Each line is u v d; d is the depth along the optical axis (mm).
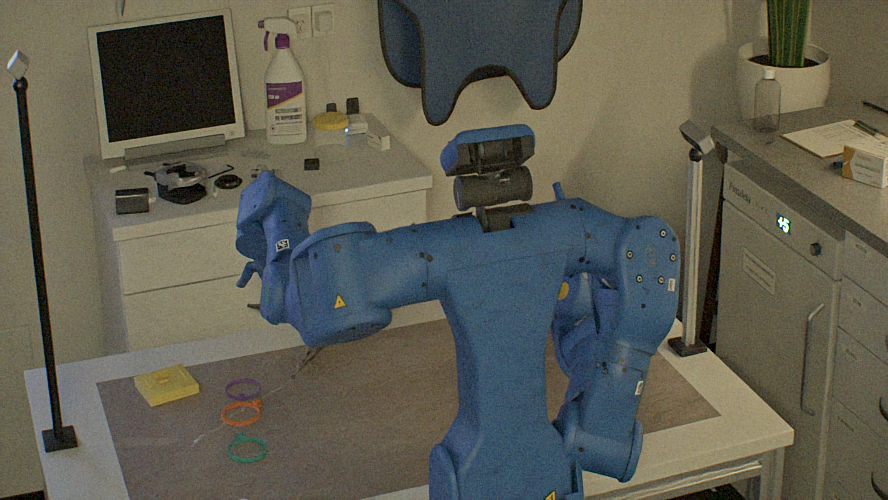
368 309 2189
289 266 2469
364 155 3523
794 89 3807
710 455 2685
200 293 3305
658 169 4159
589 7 3940
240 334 3126
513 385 2266
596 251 2270
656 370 2949
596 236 2266
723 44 4119
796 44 3885
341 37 3722
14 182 3533
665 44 4053
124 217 3229
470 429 2294
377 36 3755
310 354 3006
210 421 2813
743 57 3983
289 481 2627
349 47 3737
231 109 3581
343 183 3374
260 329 3144
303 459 2691
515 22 3755
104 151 3484
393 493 2590
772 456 2765
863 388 3164
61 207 3592
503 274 2226
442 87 3737
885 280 3044
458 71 3751
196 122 3554
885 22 3871
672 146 4154
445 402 2861
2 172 3516
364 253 2206
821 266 3259
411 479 2626
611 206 4139
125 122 3499
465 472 2268
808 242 3298
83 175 3589
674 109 4122
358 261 2202
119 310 3341
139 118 3510
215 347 3076
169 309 3290
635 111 4080
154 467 2671
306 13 3662
